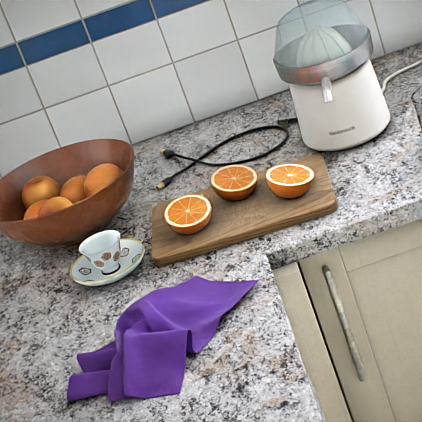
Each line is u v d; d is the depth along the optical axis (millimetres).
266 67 2378
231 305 1739
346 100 2034
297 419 1471
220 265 1868
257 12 2331
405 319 1984
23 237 2040
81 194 2129
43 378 1746
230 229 1926
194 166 2226
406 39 2386
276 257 1860
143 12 2307
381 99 2081
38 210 2090
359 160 2029
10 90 2341
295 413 1483
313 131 2077
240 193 1980
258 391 1548
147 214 2112
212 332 1703
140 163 2320
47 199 2147
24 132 2379
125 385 1619
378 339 1994
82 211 2003
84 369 1712
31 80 2337
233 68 2372
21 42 2305
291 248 1857
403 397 2047
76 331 1834
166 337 1655
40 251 2121
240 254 1878
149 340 1657
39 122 2374
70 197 2132
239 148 2231
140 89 2369
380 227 1859
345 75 2024
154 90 2373
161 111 2392
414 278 1954
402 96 2199
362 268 1936
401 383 2035
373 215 1851
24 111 2361
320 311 1952
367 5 2349
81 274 1967
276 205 1947
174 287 1817
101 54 2331
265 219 1917
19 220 2003
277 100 2373
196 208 1954
